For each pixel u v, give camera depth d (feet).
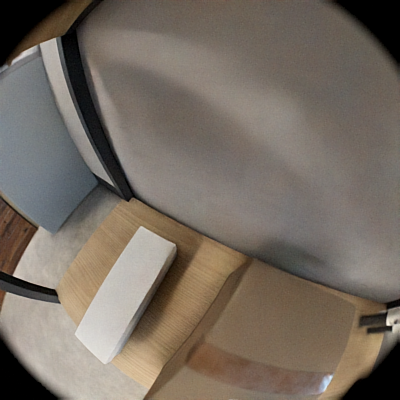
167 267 1.142
